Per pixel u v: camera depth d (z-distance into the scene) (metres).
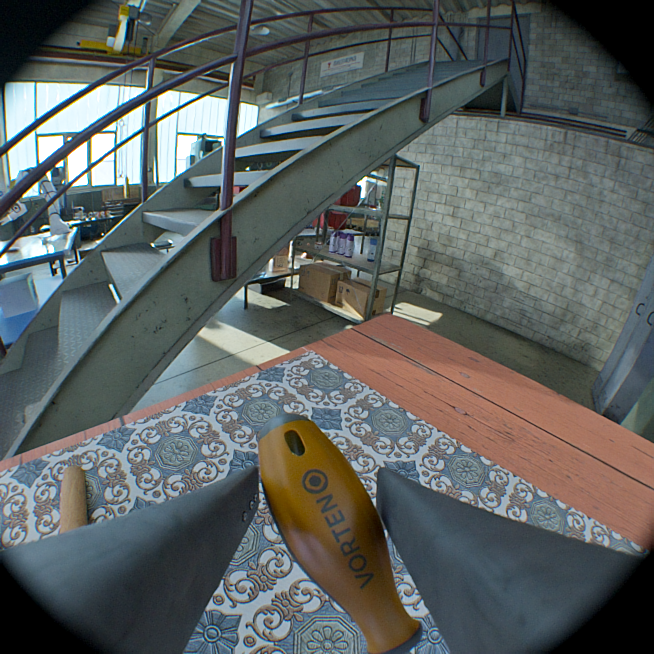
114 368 0.689
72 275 1.217
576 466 0.301
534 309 2.606
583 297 2.164
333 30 0.662
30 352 0.965
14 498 0.169
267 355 1.974
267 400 0.415
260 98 7.368
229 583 0.177
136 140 5.719
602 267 1.940
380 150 1.189
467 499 0.275
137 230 1.436
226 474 0.288
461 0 2.837
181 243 0.705
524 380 0.523
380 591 0.057
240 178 1.097
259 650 0.127
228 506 0.059
